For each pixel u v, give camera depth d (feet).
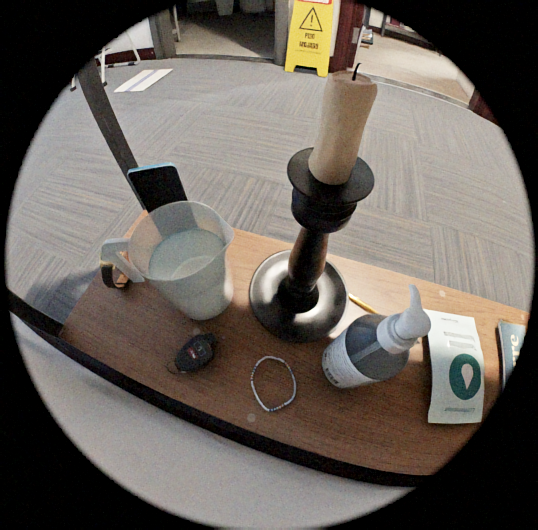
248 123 3.353
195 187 2.596
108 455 0.403
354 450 0.877
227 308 1.206
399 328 0.562
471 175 2.862
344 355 0.748
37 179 2.775
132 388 1.238
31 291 1.880
